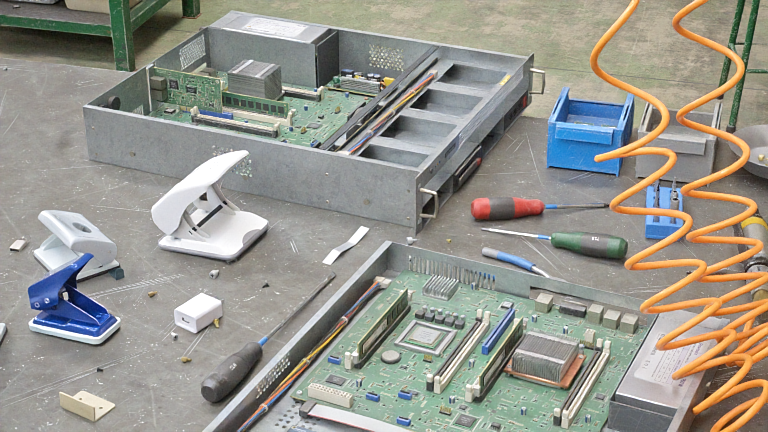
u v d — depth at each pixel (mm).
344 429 1497
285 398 1547
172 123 1985
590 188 1989
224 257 1801
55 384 1575
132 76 2144
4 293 1748
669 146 1964
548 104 4351
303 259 1817
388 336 1641
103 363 1611
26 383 1577
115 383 1576
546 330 1650
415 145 1976
